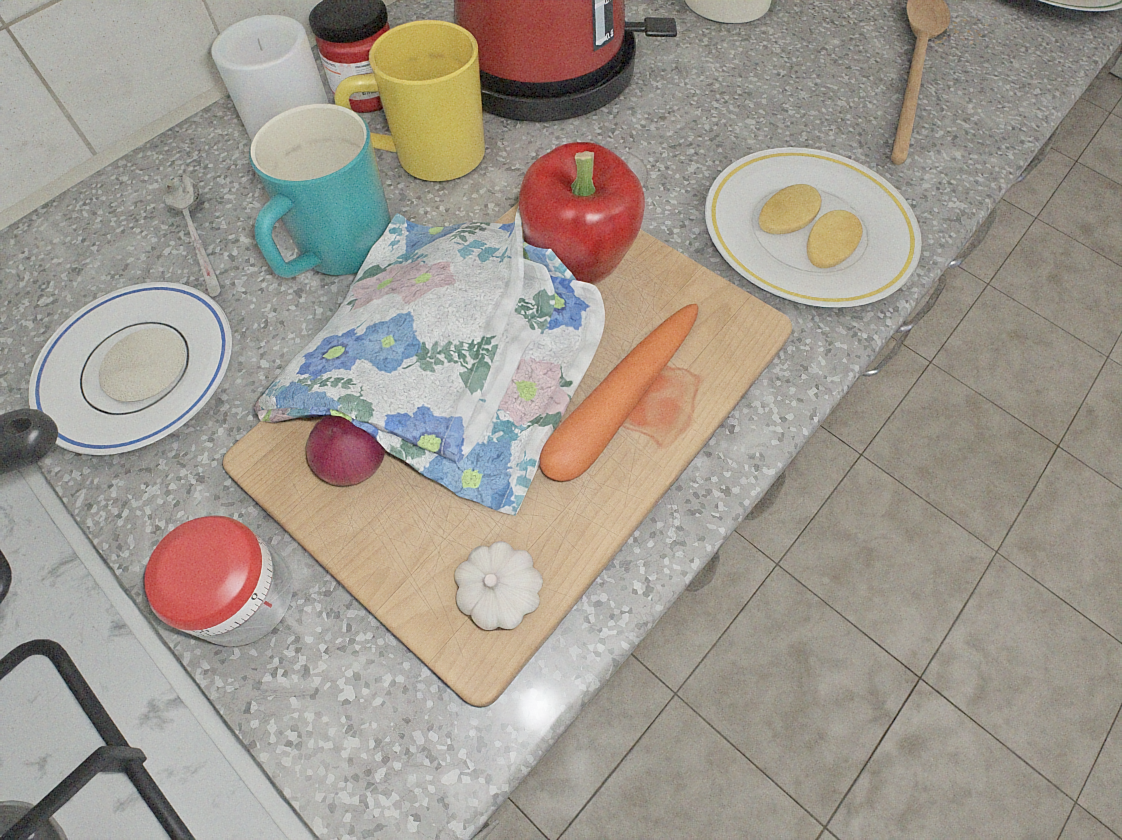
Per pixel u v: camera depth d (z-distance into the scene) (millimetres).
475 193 549
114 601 423
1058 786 1124
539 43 539
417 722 358
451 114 498
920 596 1290
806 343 477
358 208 457
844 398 1505
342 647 377
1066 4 671
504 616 345
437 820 336
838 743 1165
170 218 538
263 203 545
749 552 1334
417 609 370
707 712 1192
